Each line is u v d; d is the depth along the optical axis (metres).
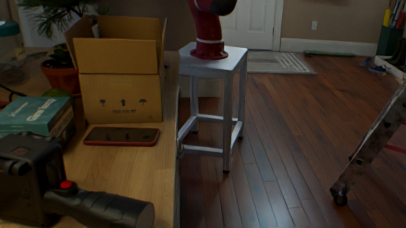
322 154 2.310
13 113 0.625
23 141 0.478
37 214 0.484
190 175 1.904
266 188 1.894
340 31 4.772
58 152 0.491
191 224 1.573
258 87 3.282
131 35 0.945
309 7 4.473
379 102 3.358
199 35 1.792
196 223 1.583
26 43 1.240
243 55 1.978
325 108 3.037
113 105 0.789
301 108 2.965
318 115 2.880
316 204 1.829
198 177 1.898
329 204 1.843
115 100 0.786
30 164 0.446
